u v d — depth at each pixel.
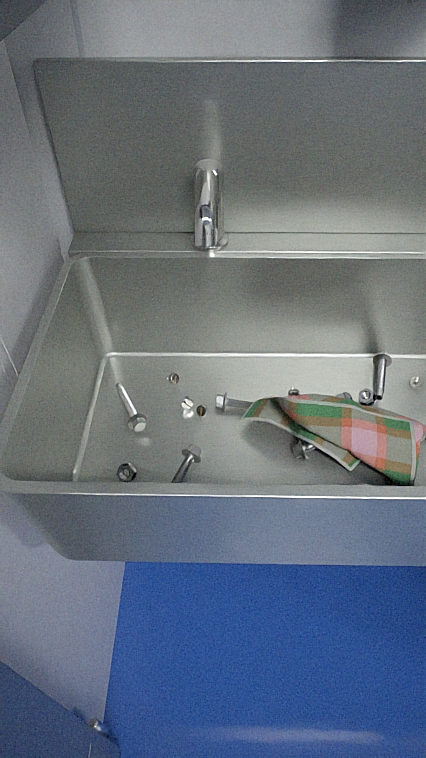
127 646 1.103
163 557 0.538
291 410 0.621
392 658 1.081
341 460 0.612
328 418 0.616
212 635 1.116
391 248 0.654
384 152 0.597
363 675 1.060
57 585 0.720
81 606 0.845
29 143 0.602
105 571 1.019
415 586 1.185
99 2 0.507
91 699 0.915
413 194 0.636
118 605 1.151
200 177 0.525
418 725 0.999
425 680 1.052
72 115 0.573
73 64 0.533
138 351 0.760
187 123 0.577
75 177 0.628
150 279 0.671
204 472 0.620
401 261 0.643
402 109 0.560
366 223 0.668
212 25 0.520
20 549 0.587
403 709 1.018
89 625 0.898
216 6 0.507
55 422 0.567
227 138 0.589
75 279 0.650
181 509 0.435
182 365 0.745
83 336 0.676
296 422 0.626
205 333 0.734
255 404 0.651
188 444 0.649
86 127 0.582
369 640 1.106
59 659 0.731
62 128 0.584
